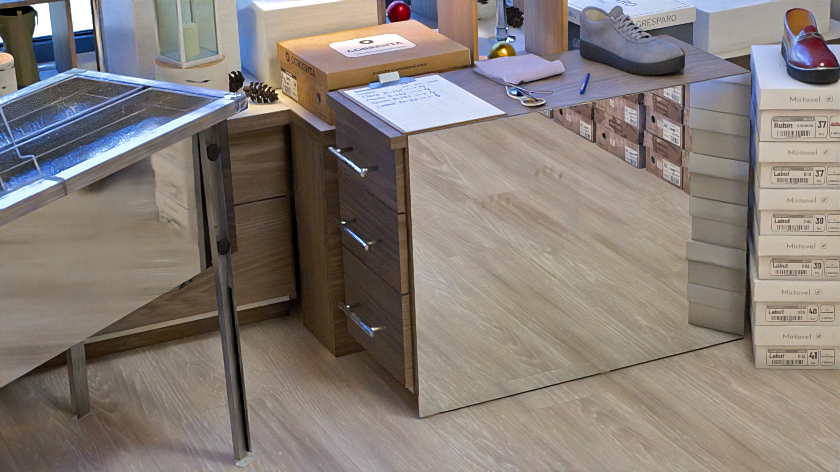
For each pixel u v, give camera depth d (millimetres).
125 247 3151
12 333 2941
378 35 3970
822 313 3746
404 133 3436
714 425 3588
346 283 3838
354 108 3596
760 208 3674
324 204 3815
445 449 3540
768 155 3633
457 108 3556
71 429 3677
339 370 3880
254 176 3928
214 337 4059
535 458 3493
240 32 4162
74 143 3231
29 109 3405
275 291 4041
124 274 3161
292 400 3759
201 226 3329
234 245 3427
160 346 4026
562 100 3592
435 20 4448
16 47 3897
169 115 3359
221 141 3339
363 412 3697
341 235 3846
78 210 3030
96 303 3109
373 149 3549
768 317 3762
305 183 3901
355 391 3786
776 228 3689
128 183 3130
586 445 3533
